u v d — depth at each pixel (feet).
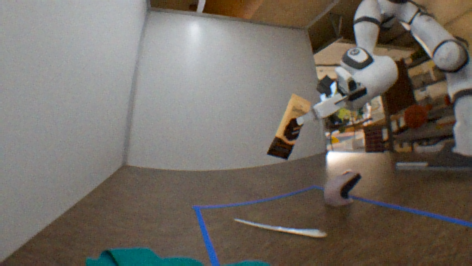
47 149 0.719
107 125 1.837
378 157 1.623
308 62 4.140
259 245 0.620
